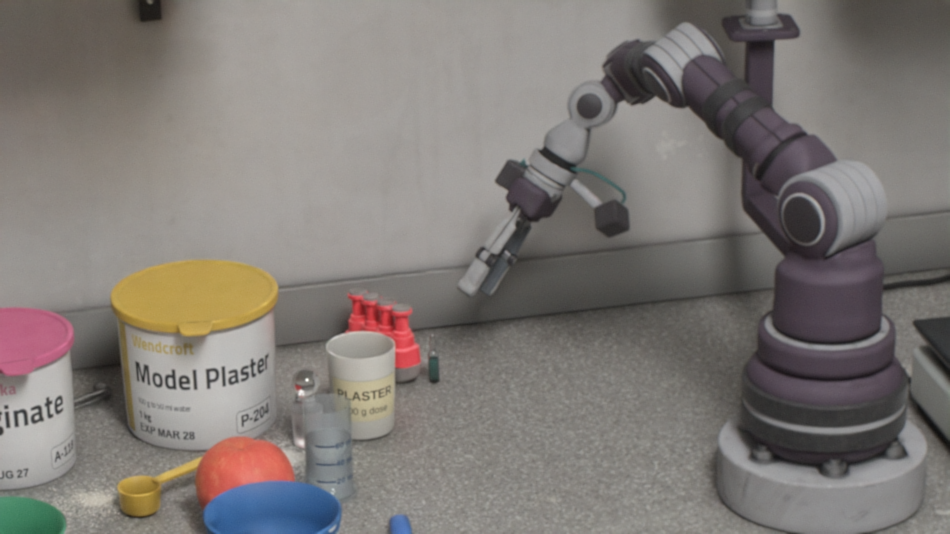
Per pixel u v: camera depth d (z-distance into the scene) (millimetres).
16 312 2387
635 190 2577
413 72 2499
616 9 2499
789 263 2137
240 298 2372
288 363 2546
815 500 2142
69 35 2441
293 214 2542
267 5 2454
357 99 2503
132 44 2452
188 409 2365
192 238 2538
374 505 2262
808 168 2111
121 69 2461
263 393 2390
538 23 2495
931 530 2153
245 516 2170
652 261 2598
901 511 2161
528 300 2598
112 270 2541
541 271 2587
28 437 2318
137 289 2409
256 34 2464
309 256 2561
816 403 2131
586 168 2561
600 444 2339
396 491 2283
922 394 2321
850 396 2126
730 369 2463
